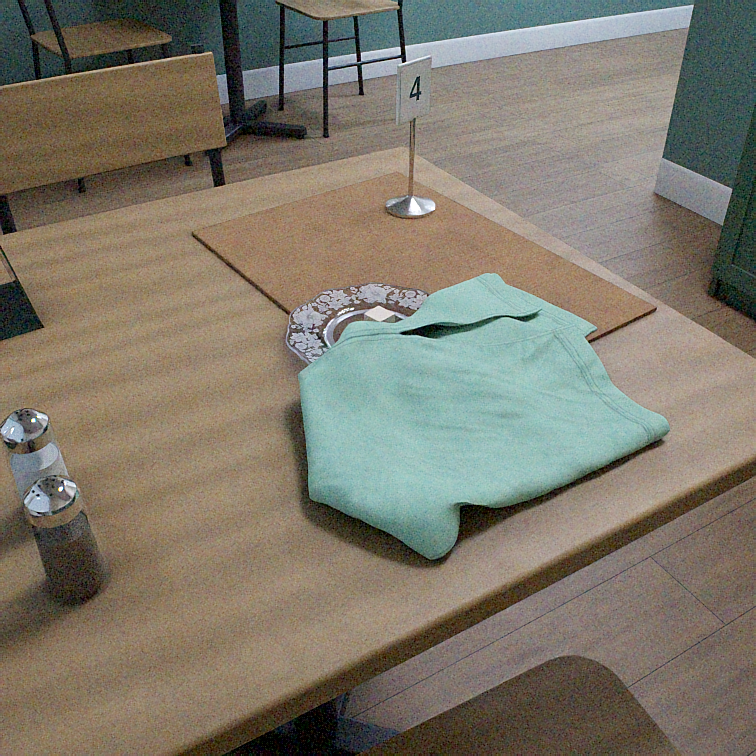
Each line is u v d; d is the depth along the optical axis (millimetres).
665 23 4698
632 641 1361
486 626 1386
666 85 3857
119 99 1223
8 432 525
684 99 2620
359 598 522
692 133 2635
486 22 4077
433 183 1054
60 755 435
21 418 529
